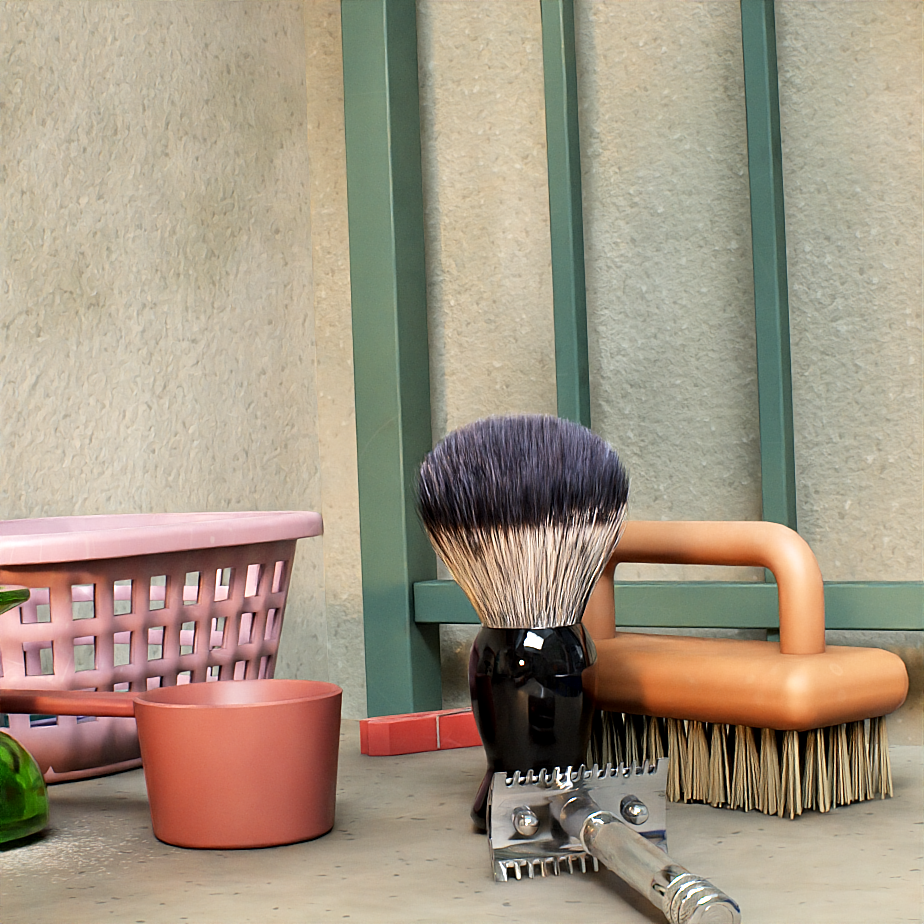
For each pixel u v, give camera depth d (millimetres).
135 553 596
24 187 797
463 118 908
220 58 902
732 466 840
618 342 868
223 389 899
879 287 801
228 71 907
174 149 875
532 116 888
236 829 489
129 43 851
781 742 524
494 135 899
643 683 533
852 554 811
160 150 867
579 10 873
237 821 489
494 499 481
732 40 833
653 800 455
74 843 504
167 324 868
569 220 834
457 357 913
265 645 675
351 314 889
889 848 459
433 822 519
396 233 876
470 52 904
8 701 531
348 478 949
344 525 951
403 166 882
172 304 871
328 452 955
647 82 856
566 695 490
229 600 652
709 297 843
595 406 875
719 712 513
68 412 816
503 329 899
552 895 428
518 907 418
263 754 488
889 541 802
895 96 794
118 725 610
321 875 458
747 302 834
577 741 495
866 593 763
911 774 557
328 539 956
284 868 467
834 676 500
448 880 448
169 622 625
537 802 447
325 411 955
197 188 887
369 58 878
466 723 646
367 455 885
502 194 898
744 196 833
